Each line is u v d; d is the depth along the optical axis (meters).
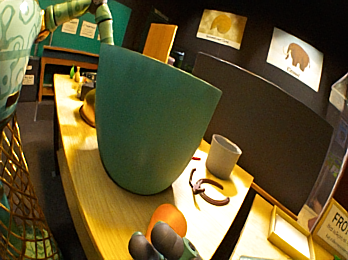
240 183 0.568
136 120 0.224
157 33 1.119
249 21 2.754
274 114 0.624
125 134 0.234
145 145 0.240
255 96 0.684
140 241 0.061
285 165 0.590
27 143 1.028
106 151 0.266
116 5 2.626
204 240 0.282
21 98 1.441
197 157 0.601
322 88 1.833
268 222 0.480
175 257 0.056
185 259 0.056
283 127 0.596
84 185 0.272
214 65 0.822
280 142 0.608
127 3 2.804
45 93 1.868
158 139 0.239
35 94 1.671
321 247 0.362
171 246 0.056
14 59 0.145
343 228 0.279
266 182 0.655
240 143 0.747
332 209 0.353
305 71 2.063
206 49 3.531
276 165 0.622
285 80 2.392
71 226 0.766
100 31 0.401
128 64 0.199
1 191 0.217
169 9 3.741
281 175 0.603
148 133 0.232
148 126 0.228
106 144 0.258
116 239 0.214
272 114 0.631
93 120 0.491
